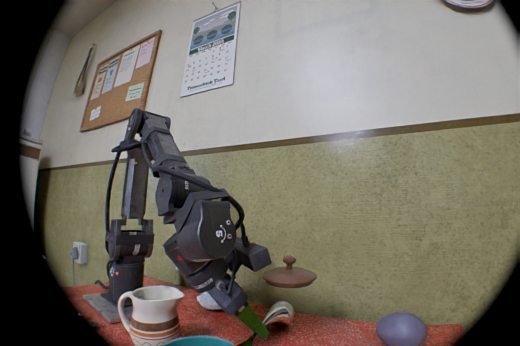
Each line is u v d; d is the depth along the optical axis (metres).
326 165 0.558
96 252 0.848
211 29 0.863
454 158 0.450
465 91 0.469
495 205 0.397
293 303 0.508
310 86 0.630
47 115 1.514
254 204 0.611
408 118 0.507
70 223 0.990
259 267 0.318
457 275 0.396
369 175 0.513
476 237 0.399
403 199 0.473
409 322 0.299
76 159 1.094
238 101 0.721
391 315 0.325
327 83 0.611
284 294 0.521
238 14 0.822
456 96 0.475
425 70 0.515
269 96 0.677
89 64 1.331
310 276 0.337
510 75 0.432
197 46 0.871
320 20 0.671
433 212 0.443
